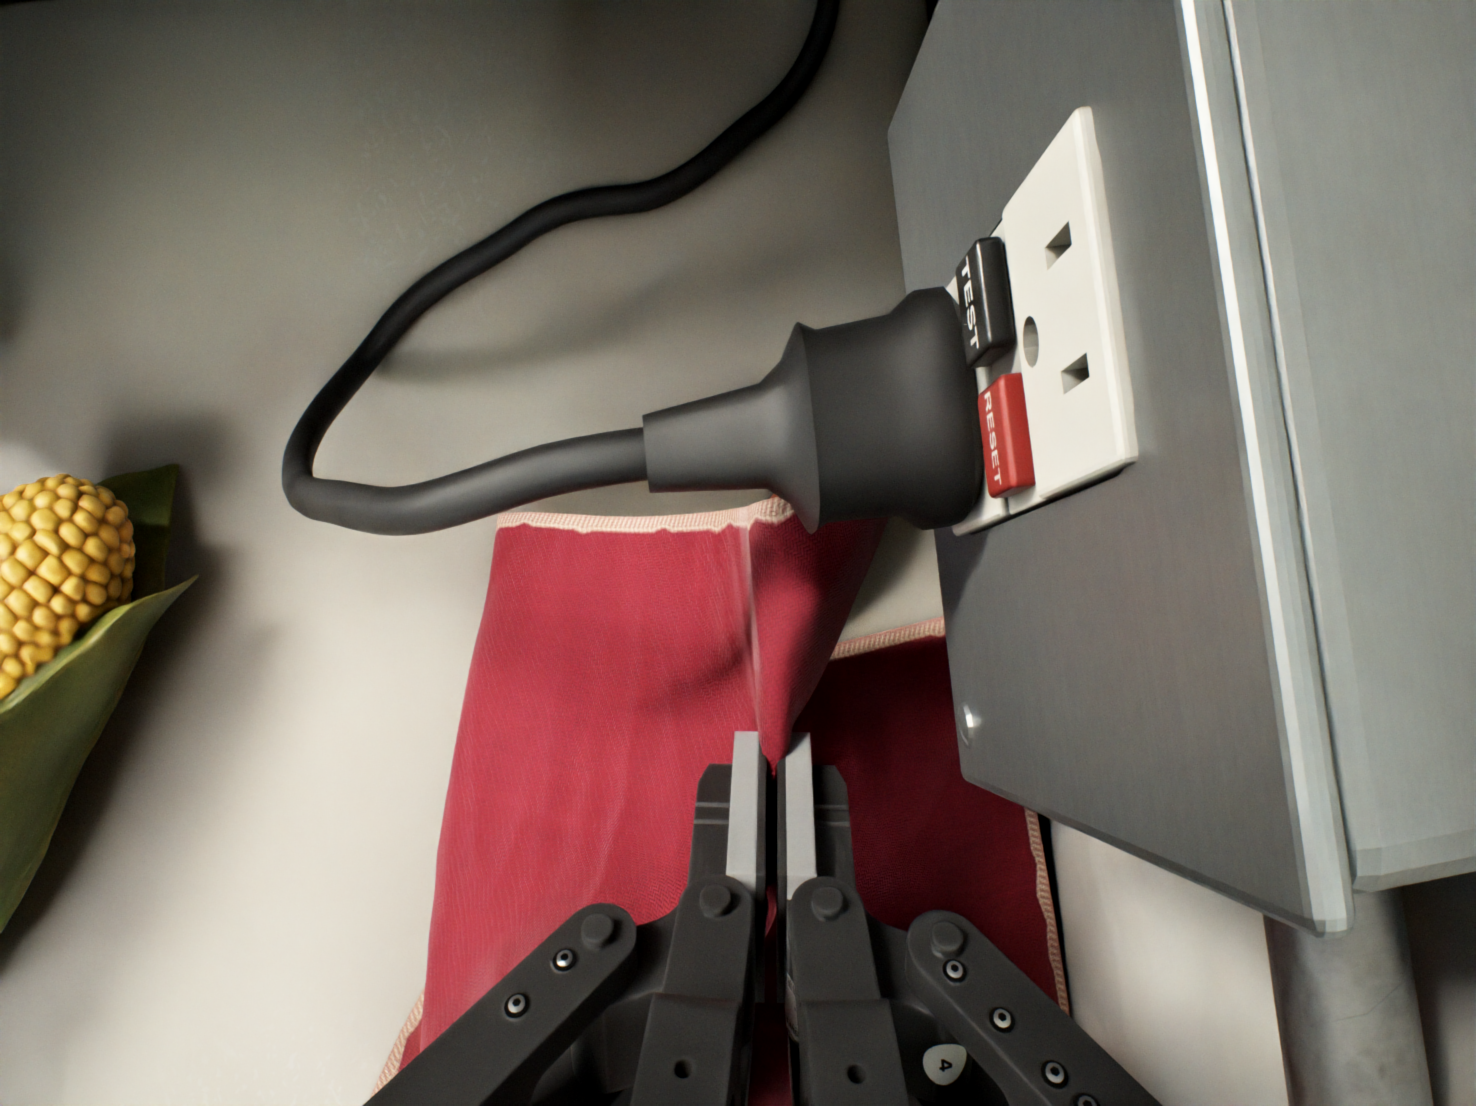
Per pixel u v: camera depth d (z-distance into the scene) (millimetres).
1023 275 126
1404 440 86
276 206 285
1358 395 86
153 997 263
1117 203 103
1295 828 82
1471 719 84
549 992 135
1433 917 136
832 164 297
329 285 284
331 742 272
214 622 273
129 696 270
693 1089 117
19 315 278
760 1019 251
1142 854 112
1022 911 278
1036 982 272
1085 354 111
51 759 235
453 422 283
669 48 297
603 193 285
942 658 284
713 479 153
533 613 248
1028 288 125
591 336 288
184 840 268
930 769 281
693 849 166
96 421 276
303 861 269
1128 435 104
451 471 281
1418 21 90
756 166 296
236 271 283
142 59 287
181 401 278
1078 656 125
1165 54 91
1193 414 92
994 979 136
